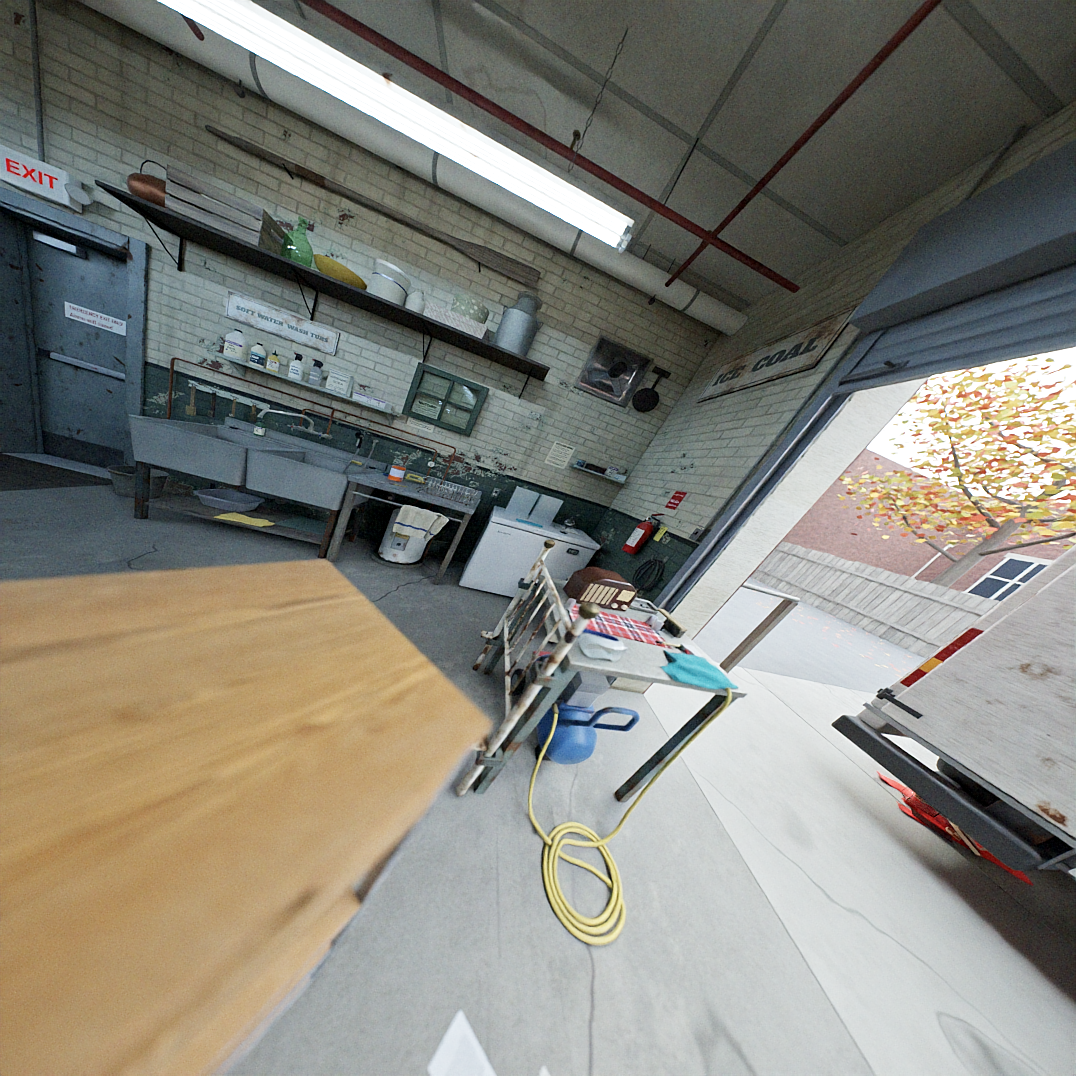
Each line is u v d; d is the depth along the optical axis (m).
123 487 2.050
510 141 1.100
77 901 0.154
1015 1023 0.826
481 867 0.793
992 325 0.799
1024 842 1.053
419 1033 0.546
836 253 1.545
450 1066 0.525
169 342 1.976
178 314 1.922
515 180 1.190
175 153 1.643
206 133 1.625
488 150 1.098
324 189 1.757
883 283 1.013
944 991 0.845
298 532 2.106
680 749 0.901
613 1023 0.622
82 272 1.933
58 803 0.183
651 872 0.902
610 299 2.127
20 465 2.054
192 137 1.625
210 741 0.237
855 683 3.057
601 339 2.207
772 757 1.570
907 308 0.953
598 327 2.192
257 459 1.770
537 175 1.139
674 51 1.062
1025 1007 0.868
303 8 1.272
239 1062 0.477
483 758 0.848
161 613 0.339
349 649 0.375
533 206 1.688
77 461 2.371
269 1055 0.489
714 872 0.956
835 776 1.581
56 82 1.506
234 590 0.412
